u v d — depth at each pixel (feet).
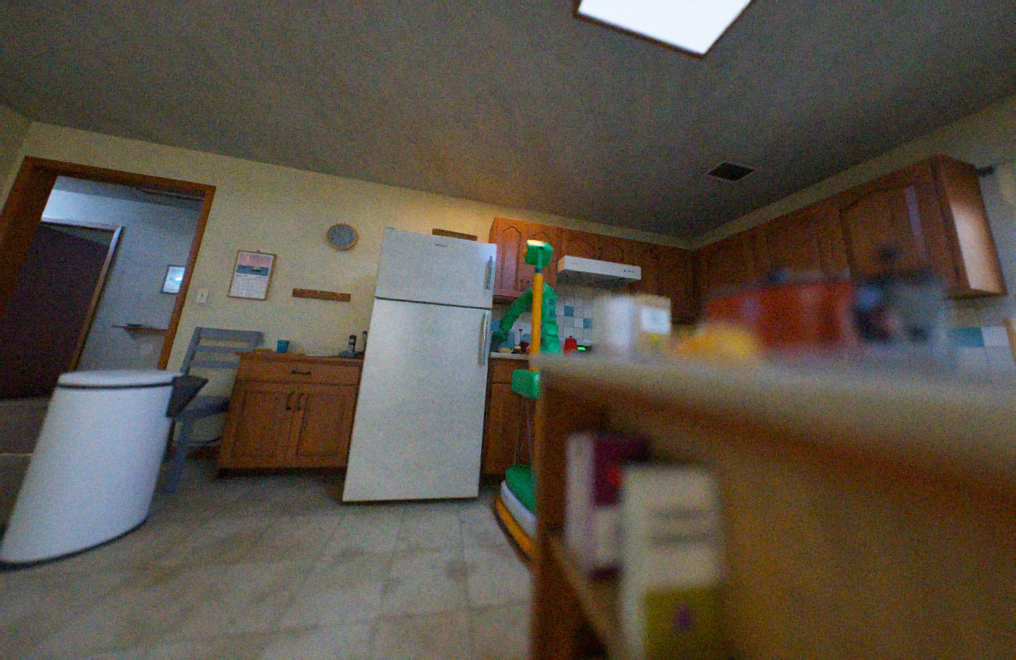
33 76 5.472
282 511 4.570
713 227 9.433
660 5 3.477
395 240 5.647
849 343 1.508
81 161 6.784
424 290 5.610
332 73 4.979
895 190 5.007
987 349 4.512
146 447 3.951
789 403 0.608
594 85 4.860
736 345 0.879
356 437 4.943
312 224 7.680
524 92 5.080
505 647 2.695
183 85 5.435
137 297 10.093
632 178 7.230
